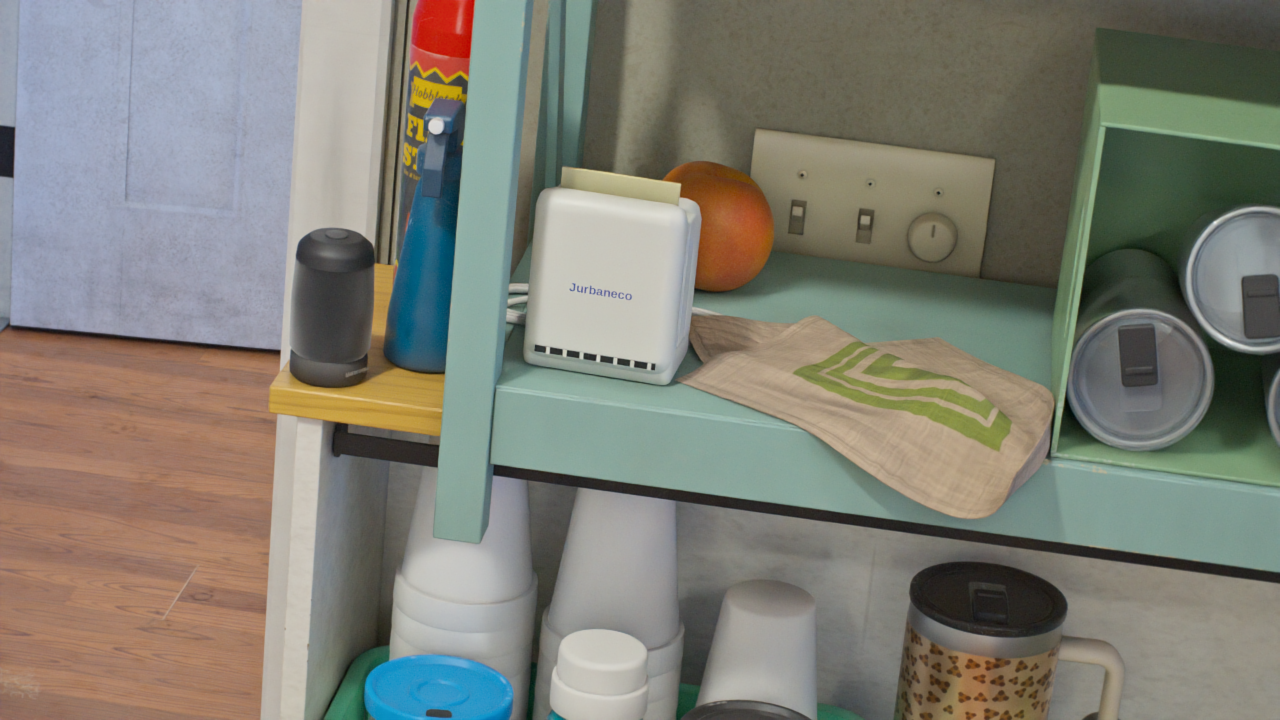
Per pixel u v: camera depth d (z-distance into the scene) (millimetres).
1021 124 2048
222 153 5079
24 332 5193
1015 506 1765
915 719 1930
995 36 2030
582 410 1780
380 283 2020
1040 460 1746
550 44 1928
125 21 5000
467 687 1893
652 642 1927
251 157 5080
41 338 5174
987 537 1841
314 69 2087
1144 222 1934
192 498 4612
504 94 1718
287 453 2186
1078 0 2014
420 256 1854
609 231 1773
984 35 2031
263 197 5104
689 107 2074
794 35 2048
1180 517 1754
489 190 1738
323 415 1833
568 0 2003
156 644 4143
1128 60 1826
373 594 2107
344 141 2096
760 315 1941
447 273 1856
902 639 2097
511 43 1707
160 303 5171
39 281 5159
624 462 1787
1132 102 1735
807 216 2083
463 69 1879
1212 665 2074
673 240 1768
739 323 1907
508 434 1791
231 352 5198
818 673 2113
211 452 4784
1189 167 1918
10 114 5112
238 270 5149
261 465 4755
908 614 1936
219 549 4450
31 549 4386
